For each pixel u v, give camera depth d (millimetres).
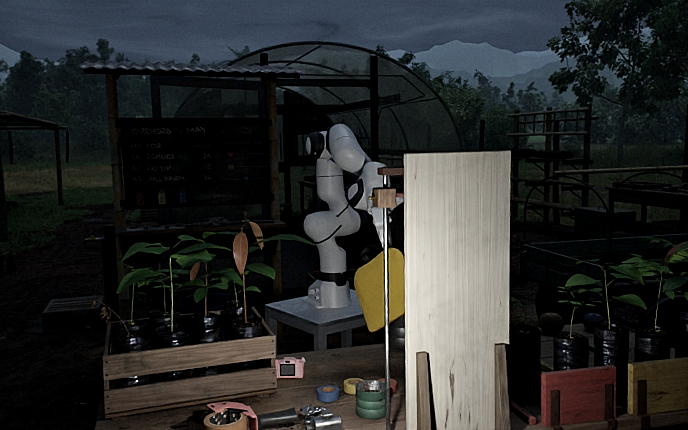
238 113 6399
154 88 5521
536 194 13739
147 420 1714
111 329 1962
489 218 1535
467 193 1513
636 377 1695
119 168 4540
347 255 8463
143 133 4536
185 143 4619
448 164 1492
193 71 4116
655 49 25138
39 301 6386
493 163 1523
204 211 7052
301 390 1882
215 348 1767
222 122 4675
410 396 1525
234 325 1835
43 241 10145
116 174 4535
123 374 1700
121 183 4559
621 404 1773
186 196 4658
